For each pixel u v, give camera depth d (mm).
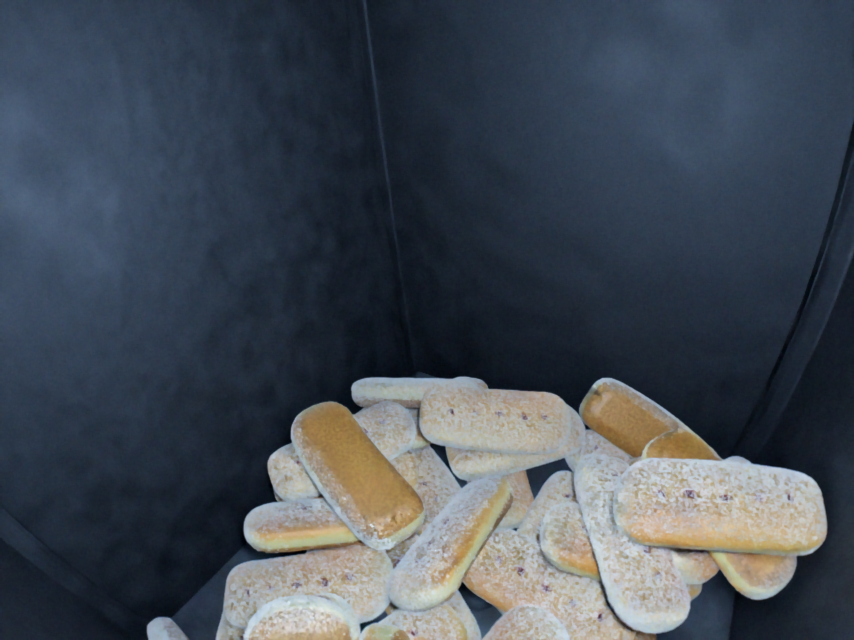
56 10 129
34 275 161
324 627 161
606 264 320
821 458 189
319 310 369
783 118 188
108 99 172
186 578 283
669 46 209
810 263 218
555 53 255
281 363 342
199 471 285
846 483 151
